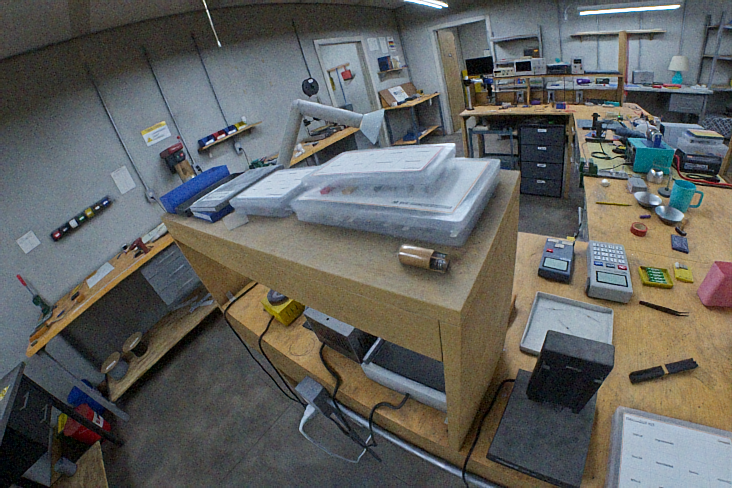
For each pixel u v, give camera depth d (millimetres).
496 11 3197
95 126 1508
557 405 355
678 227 566
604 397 358
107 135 1599
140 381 1803
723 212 543
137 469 1163
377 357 523
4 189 1082
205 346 1999
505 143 3980
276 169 567
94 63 1363
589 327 476
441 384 439
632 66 2505
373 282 223
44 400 912
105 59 1417
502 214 252
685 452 217
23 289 1249
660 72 2297
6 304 1154
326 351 645
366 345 579
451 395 259
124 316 1921
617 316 468
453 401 266
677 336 369
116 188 1746
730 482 163
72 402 1372
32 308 1305
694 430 230
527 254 718
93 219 1637
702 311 375
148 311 2099
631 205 730
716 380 274
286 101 2893
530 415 361
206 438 1319
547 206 2309
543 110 2051
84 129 1447
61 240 1454
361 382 552
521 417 364
